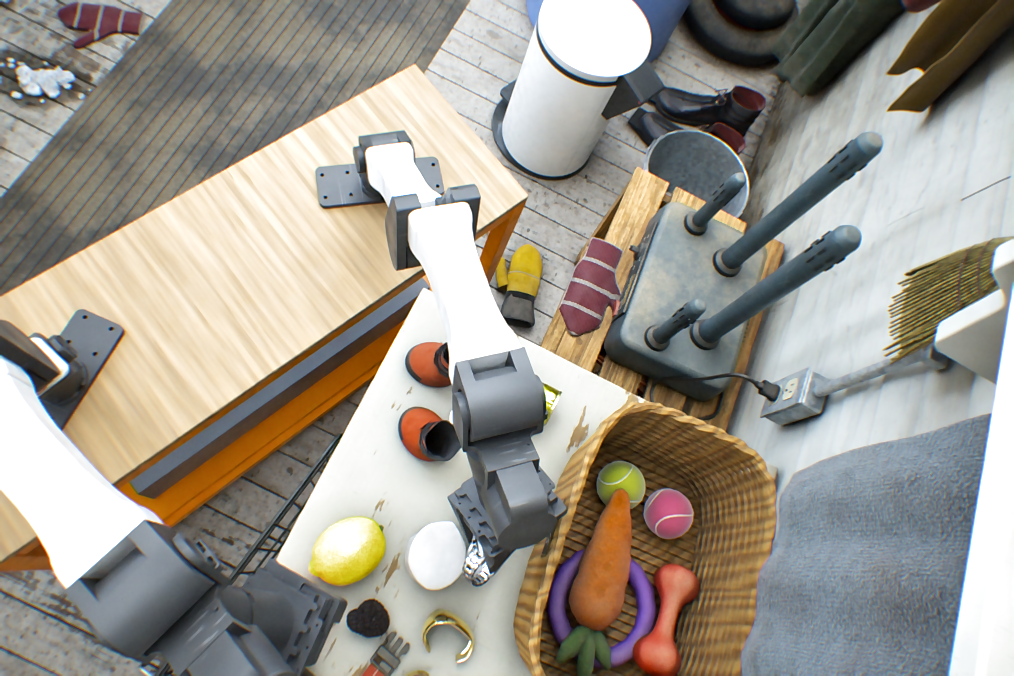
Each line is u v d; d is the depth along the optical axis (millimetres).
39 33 1709
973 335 525
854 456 657
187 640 496
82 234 1573
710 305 1232
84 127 1653
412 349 948
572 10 1484
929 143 1063
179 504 1303
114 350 945
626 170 1910
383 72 1858
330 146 1103
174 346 962
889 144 1190
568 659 832
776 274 967
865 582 548
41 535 470
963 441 527
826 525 648
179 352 961
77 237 1569
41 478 479
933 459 544
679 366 1186
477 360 618
